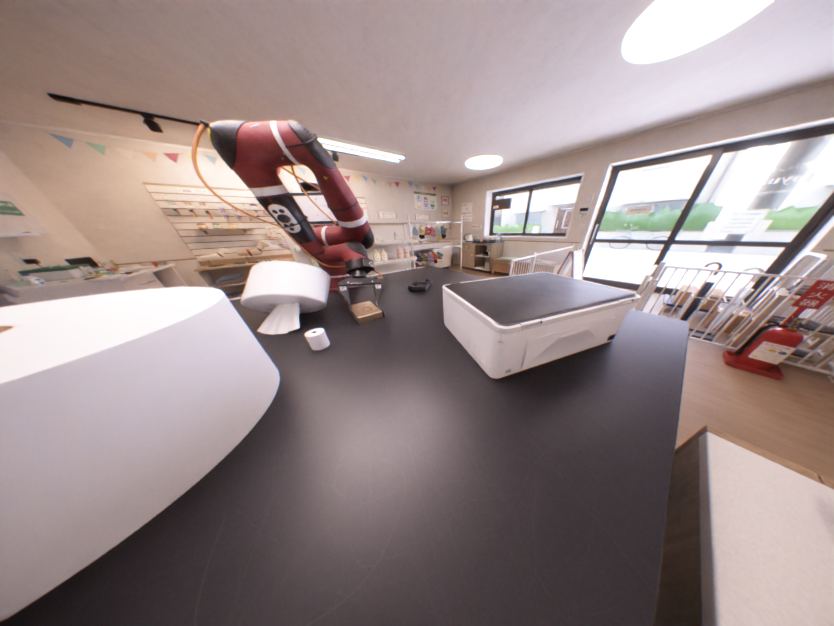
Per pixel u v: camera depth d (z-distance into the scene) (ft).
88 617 0.487
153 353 0.635
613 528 0.602
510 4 2.827
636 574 0.522
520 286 1.582
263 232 9.001
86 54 3.387
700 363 4.329
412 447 0.843
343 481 0.735
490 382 1.180
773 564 0.662
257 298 1.699
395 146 7.536
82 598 0.513
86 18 2.835
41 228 4.804
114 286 4.503
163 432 0.656
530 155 8.970
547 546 0.572
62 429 0.495
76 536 0.537
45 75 3.791
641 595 0.493
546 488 0.698
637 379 1.168
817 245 5.376
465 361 1.372
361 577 0.531
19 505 0.463
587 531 0.598
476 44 3.430
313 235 2.196
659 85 4.613
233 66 3.722
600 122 6.225
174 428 0.681
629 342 1.529
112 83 4.038
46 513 0.493
